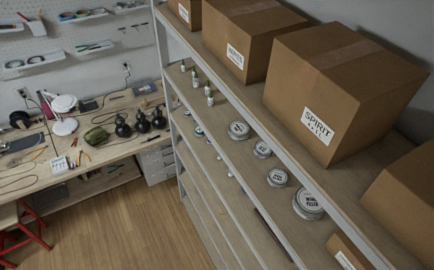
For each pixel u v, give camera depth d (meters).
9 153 1.870
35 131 2.011
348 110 0.513
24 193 1.686
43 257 2.176
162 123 2.002
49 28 1.778
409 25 0.621
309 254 0.809
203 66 0.941
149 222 2.396
